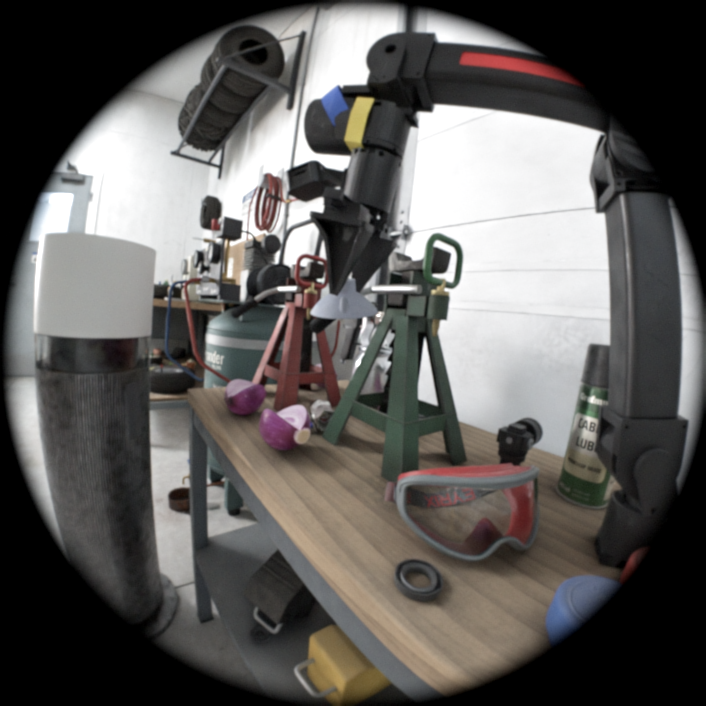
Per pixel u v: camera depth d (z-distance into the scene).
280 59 1.669
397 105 0.316
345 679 0.351
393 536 0.273
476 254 0.784
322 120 0.310
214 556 0.680
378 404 0.528
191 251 3.303
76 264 0.484
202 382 2.223
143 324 0.614
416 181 0.935
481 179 0.766
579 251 0.597
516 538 0.246
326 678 0.383
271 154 1.935
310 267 0.620
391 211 1.037
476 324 0.785
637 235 0.211
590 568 0.233
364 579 0.220
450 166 0.838
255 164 2.152
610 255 0.250
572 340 0.612
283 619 0.487
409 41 0.265
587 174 0.572
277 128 1.883
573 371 0.610
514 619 0.186
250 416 0.546
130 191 2.808
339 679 0.357
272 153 1.923
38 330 0.490
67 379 0.504
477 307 0.782
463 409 0.813
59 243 0.468
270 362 0.709
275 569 0.552
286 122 1.783
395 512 0.312
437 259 0.404
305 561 0.282
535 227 0.666
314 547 0.259
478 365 0.781
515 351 0.708
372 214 0.328
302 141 1.616
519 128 0.679
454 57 0.253
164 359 2.889
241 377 1.144
